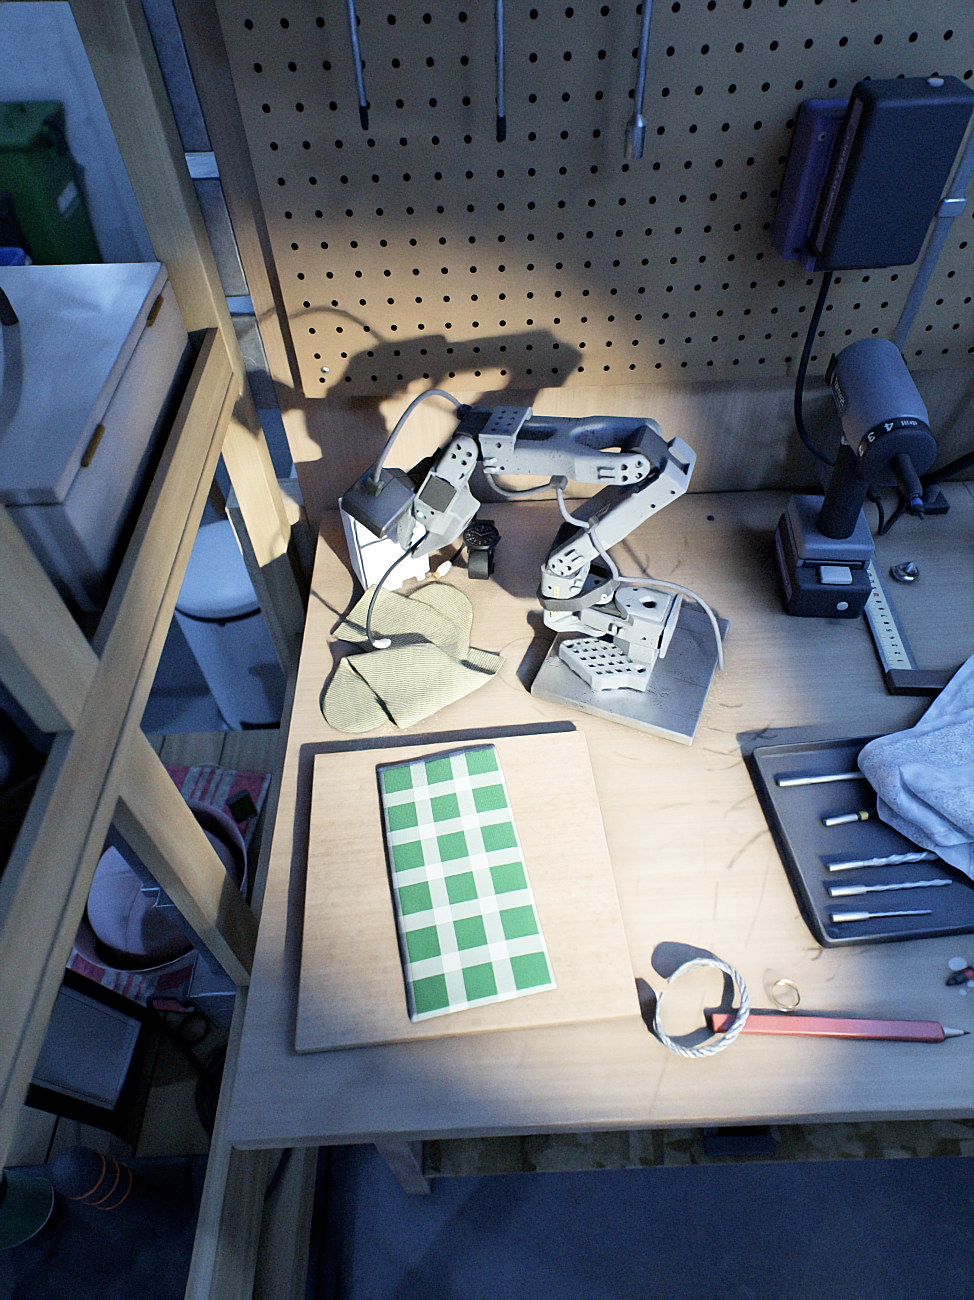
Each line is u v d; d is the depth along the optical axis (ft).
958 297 2.513
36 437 1.735
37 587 1.386
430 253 2.347
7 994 1.259
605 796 2.285
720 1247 4.012
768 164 2.209
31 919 1.329
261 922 2.075
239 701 5.635
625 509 2.065
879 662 2.574
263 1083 1.836
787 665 2.575
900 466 2.112
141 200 2.173
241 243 2.395
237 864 3.664
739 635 2.661
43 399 1.829
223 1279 2.150
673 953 1.999
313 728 2.461
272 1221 2.870
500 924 2.005
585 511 2.293
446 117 2.096
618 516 2.084
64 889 1.431
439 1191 4.182
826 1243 4.016
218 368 2.413
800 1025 1.866
